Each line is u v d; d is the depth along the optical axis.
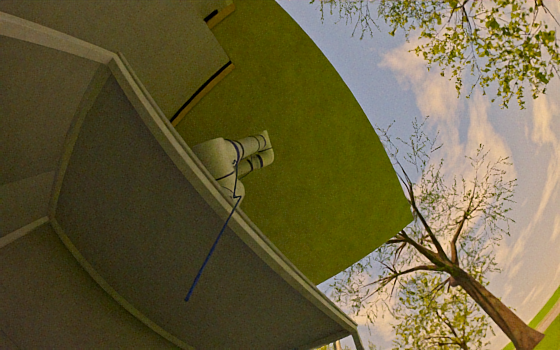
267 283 0.660
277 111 2.196
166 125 0.487
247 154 0.968
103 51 0.339
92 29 0.437
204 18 1.600
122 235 0.622
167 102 1.612
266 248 0.577
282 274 0.594
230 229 0.586
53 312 0.404
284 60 1.999
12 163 0.419
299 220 2.638
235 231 0.542
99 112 0.467
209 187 0.514
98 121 0.477
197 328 0.816
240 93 2.134
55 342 0.313
